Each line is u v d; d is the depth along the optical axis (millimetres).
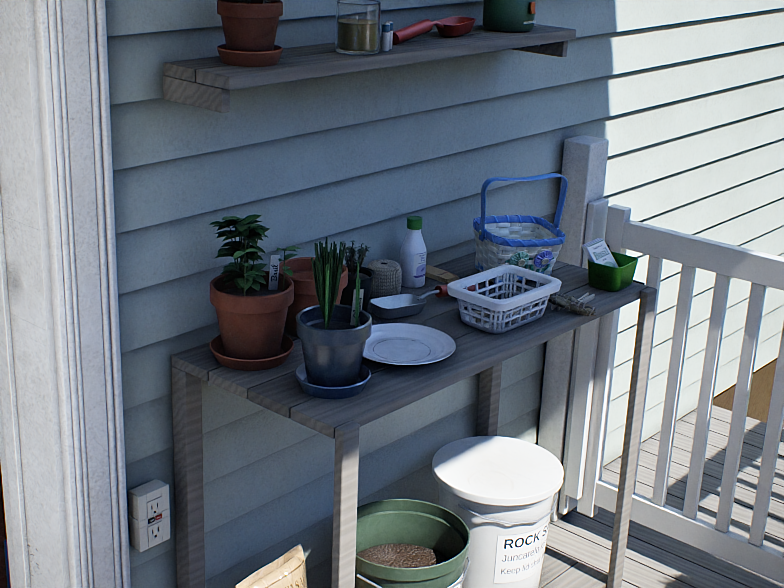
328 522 2695
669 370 2987
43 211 1900
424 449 2899
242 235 2094
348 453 1935
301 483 2568
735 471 2930
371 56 2139
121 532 2179
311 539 2659
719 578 3085
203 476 2337
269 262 2339
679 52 3349
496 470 2738
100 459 2102
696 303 3874
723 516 2981
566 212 3045
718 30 3506
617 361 3538
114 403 2091
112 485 2135
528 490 2656
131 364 2138
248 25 1963
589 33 2970
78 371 2011
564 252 3078
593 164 2984
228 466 2383
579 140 2990
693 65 3452
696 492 3018
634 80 3218
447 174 2694
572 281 2645
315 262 2012
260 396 2031
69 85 1860
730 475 2941
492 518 2659
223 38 2109
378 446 2744
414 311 2394
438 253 2754
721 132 3697
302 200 2365
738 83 3673
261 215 2288
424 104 2557
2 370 2071
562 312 2458
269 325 2106
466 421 3014
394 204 2570
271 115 2235
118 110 1981
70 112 1873
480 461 2776
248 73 1926
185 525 2276
